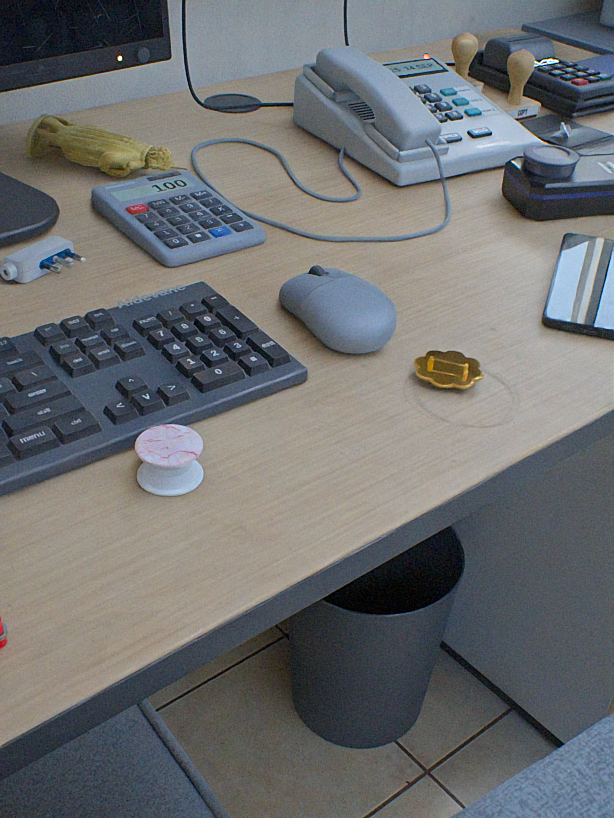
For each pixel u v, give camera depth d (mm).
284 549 554
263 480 602
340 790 1288
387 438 643
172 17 1163
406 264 847
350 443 636
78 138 963
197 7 1178
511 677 1367
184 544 553
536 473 655
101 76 1141
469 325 767
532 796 266
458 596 1397
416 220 922
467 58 1185
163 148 953
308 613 1211
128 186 906
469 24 1484
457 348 738
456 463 625
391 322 715
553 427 661
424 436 646
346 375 701
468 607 1388
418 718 1387
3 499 577
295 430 645
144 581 528
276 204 937
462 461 627
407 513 583
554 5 1587
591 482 1129
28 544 547
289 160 1029
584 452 1121
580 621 1221
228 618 511
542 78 1201
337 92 1034
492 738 1365
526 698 1357
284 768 1311
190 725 1359
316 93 1053
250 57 1261
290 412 661
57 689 468
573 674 1265
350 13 1330
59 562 537
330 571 549
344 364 713
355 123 1014
